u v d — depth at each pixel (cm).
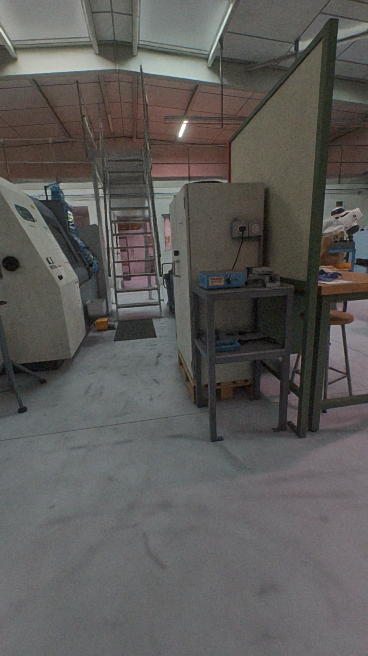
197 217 166.7
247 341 162.7
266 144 168.2
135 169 674.7
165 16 523.4
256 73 656.4
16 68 582.1
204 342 169.4
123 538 108.5
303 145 133.3
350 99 705.2
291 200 147.5
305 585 90.6
